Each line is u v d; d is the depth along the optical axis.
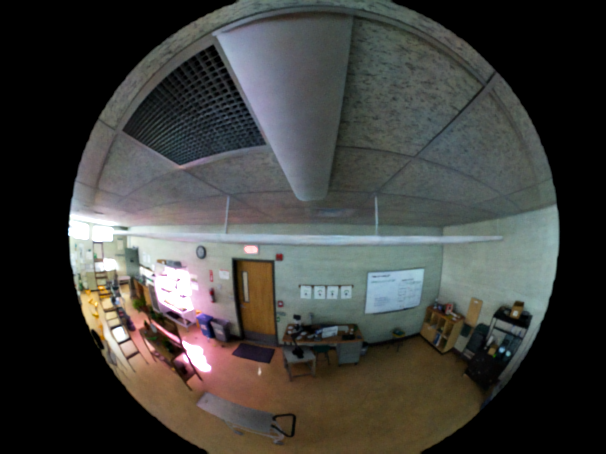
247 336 3.325
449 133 0.333
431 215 1.916
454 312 2.278
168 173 0.622
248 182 0.992
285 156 0.506
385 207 1.672
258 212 2.115
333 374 2.197
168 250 3.409
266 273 3.408
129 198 0.732
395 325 3.132
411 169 0.711
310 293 3.232
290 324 3.140
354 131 0.481
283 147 0.446
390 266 3.227
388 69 0.178
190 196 1.151
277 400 1.385
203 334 2.864
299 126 0.339
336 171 0.848
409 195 1.161
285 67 0.150
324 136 0.392
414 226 3.258
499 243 1.251
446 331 2.134
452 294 2.546
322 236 1.107
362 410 1.083
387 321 3.148
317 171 0.632
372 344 3.115
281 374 2.146
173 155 0.472
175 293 2.995
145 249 3.460
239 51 0.086
